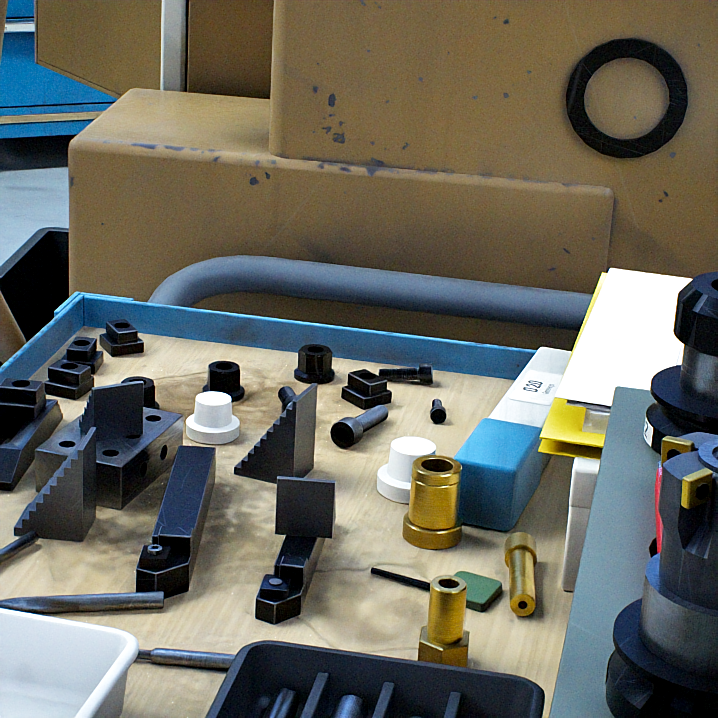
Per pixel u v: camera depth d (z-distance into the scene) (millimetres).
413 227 1239
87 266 1282
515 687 739
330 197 1240
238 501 941
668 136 1194
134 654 730
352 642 814
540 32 1185
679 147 1199
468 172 1224
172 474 921
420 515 900
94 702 693
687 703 541
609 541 666
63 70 1998
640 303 1001
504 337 1259
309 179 1237
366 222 1242
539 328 1253
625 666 556
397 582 868
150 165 1249
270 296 1271
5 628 753
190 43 1413
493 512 920
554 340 1255
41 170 4853
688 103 1188
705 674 532
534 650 816
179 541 848
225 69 1417
